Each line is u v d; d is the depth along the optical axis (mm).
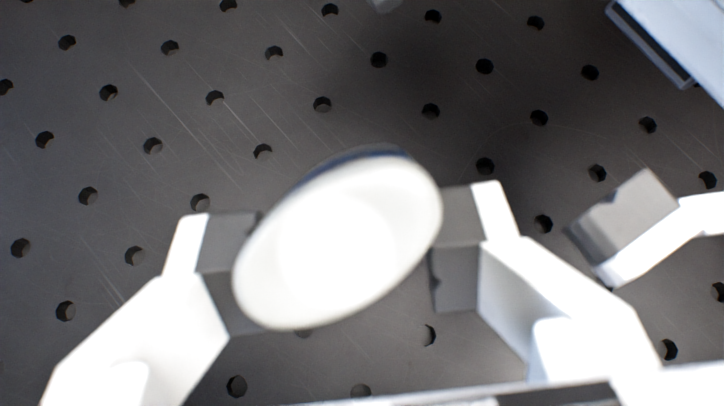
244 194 346
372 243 75
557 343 72
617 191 102
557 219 343
